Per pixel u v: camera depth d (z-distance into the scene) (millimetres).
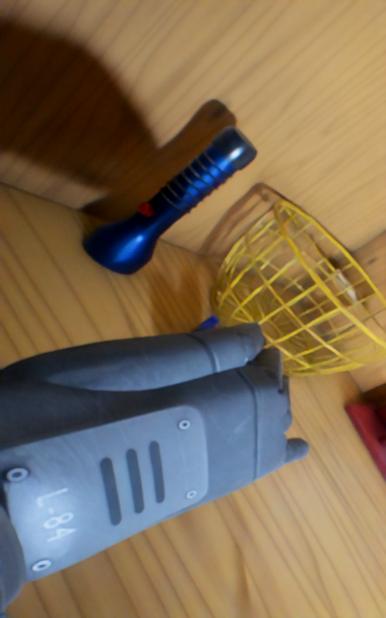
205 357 97
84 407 74
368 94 319
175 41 226
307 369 471
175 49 229
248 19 230
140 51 223
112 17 203
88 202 307
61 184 282
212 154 250
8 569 57
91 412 75
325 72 284
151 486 84
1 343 198
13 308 214
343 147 365
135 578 183
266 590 238
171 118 269
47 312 230
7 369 73
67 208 299
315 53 267
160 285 337
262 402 109
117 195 312
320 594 272
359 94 315
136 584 181
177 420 87
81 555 75
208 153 250
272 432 117
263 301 487
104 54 217
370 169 414
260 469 117
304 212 426
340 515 349
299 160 358
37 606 149
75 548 73
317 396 457
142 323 290
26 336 211
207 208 368
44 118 236
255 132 308
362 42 273
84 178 285
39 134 243
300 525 298
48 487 66
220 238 421
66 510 69
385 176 437
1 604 55
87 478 71
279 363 139
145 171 301
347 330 598
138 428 80
